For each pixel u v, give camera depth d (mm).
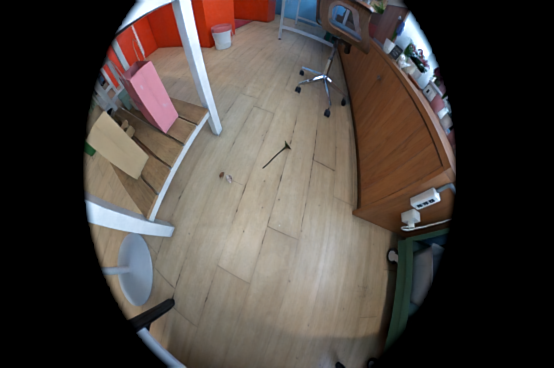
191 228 551
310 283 505
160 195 414
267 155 768
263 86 1058
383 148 509
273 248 565
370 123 669
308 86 1149
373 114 645
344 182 749
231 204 630
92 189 445
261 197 662
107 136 219
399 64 422
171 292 398
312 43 1895
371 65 703
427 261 258
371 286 483
